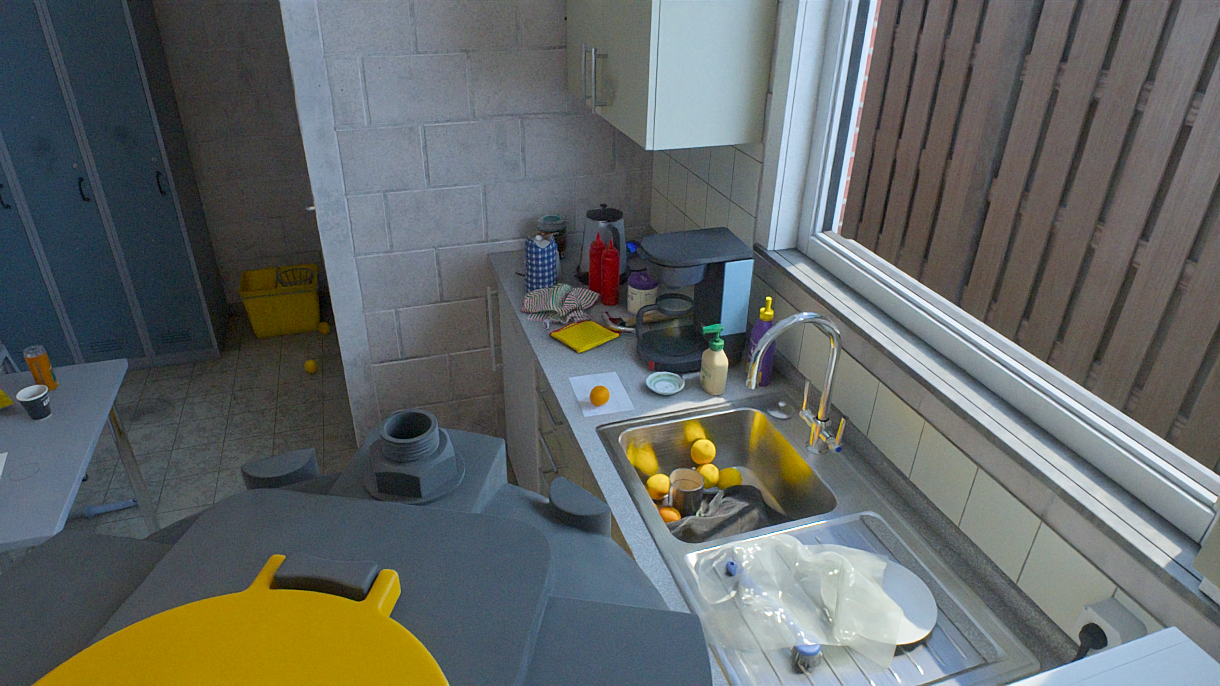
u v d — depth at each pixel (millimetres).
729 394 1909
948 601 1343
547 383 1968
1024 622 1300
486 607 942
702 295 2027
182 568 985
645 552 1435
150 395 3452
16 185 3098
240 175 3807
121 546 1050
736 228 2152
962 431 1413
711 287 1958
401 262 2571
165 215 3339
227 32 3493
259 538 1036
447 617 928
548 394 2179
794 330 1929
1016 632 1285
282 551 1016
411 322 2689
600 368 2006
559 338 2109
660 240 1925
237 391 3495
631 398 1886
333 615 869
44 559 1025
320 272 4176
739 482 1818
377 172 2404
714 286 1937
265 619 861
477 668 866
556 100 2475
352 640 839
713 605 1332
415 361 2768
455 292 2688
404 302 2645
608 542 1187
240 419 3306
